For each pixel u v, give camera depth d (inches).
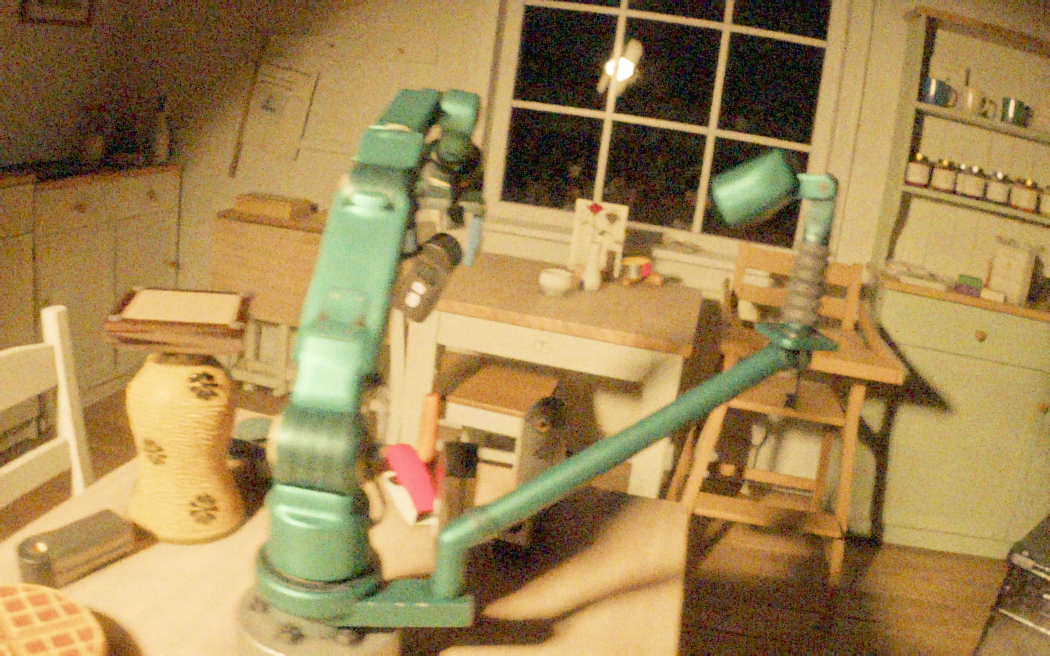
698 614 86.03
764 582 93.62
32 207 93.18
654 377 78.05
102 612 27.86
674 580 36.50
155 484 33.51
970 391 97.33
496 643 30.57
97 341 114.25
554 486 27.01
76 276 107.02
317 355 25.95
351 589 25.98
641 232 120.15
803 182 27.28
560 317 79.44
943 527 101.72
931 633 84.34
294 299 114.83
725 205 27.52
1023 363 94.62
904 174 98.53
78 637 24.06
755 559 98.83
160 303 33.29
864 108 105.21
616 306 86.79
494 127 121.06
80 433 44.75
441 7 114.17
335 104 120.84
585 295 89.88
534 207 122.79
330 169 123.38
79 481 44.71
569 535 39.51
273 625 26.67
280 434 24.95
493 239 120.58
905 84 99.91
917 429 99.98
